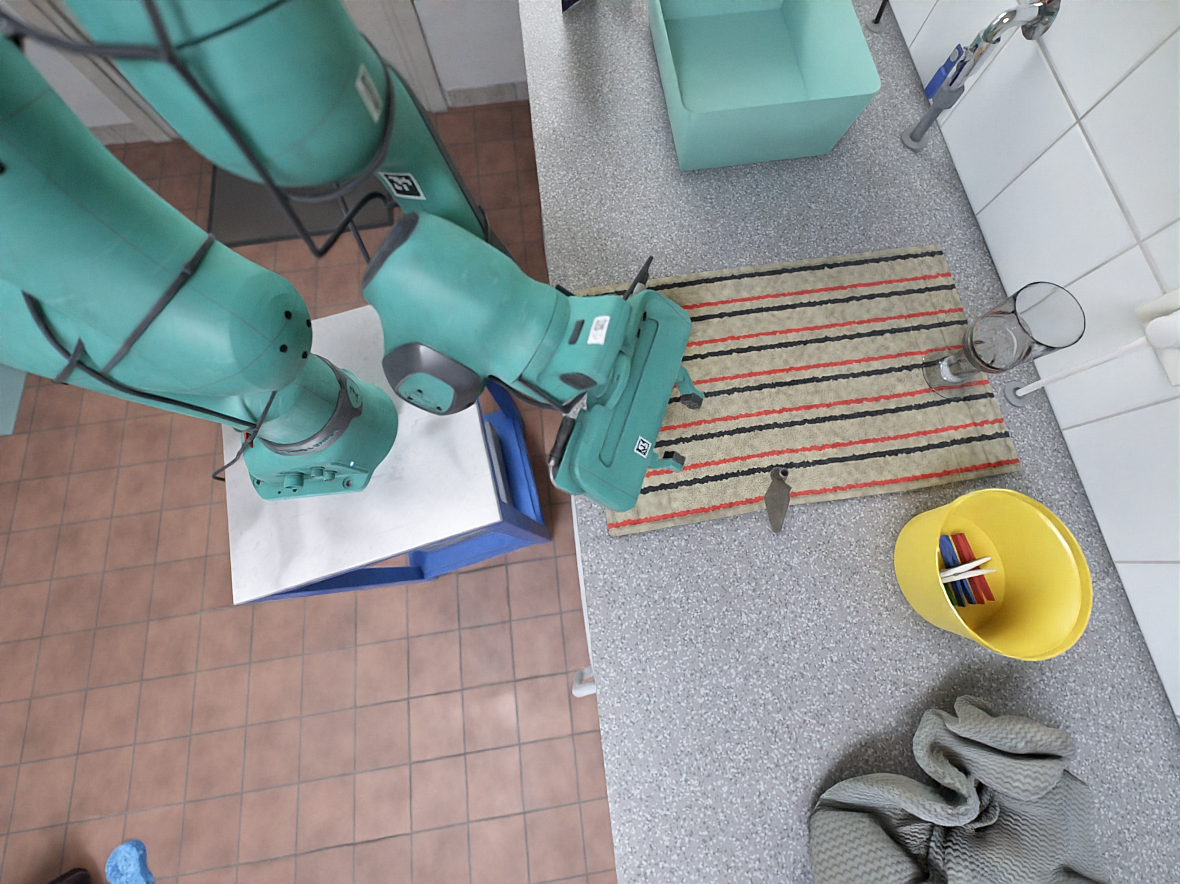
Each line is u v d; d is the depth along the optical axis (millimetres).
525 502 1308
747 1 755
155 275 323
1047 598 481
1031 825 432
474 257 343
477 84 1802
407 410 725
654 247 649
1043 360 593
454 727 1292
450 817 1236
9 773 1254
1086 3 500
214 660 1331
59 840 1215
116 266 308
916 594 502
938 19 686
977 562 517
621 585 531
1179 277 452
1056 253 562
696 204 669
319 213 1722
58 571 1390
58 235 286
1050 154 555
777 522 540
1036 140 569
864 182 682
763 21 760
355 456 648
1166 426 476
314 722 1292
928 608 492
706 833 470
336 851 1214
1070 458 575
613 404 417
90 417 1516
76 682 1313
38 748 1269
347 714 1298
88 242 296
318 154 256
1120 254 497
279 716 1295
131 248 313
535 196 1757
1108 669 513
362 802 1243
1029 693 506
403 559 1408
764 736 493
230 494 688
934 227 662
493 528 740
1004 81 599
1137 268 484
